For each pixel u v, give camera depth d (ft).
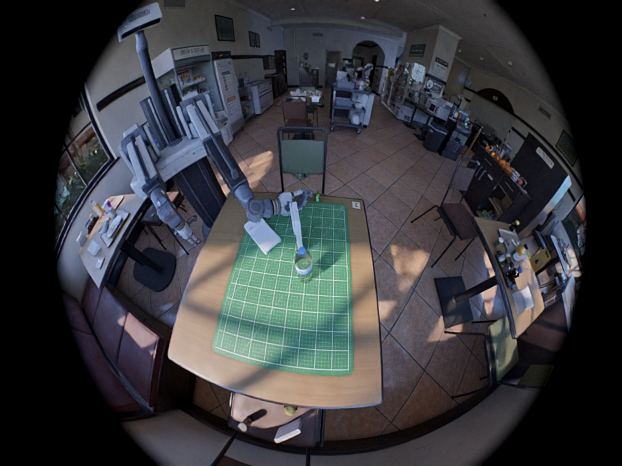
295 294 1.456
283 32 16.317
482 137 10.811
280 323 1.283
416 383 2.338
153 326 1.898
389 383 2.430
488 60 5.487
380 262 4.246
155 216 2.948
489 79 7.990
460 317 3.074
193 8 2.668
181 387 1.619
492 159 4.223
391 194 6.075
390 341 3.000
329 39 17.327
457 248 4.580
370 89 7.782
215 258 1.620
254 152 7.732
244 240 1.785
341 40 17.305
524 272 1.471
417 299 3.579
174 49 2.509
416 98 10.666
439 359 2.580
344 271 1.622
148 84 0.919
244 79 8.810
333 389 0.972
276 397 0.903
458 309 3.221
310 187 6.033
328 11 9.517
